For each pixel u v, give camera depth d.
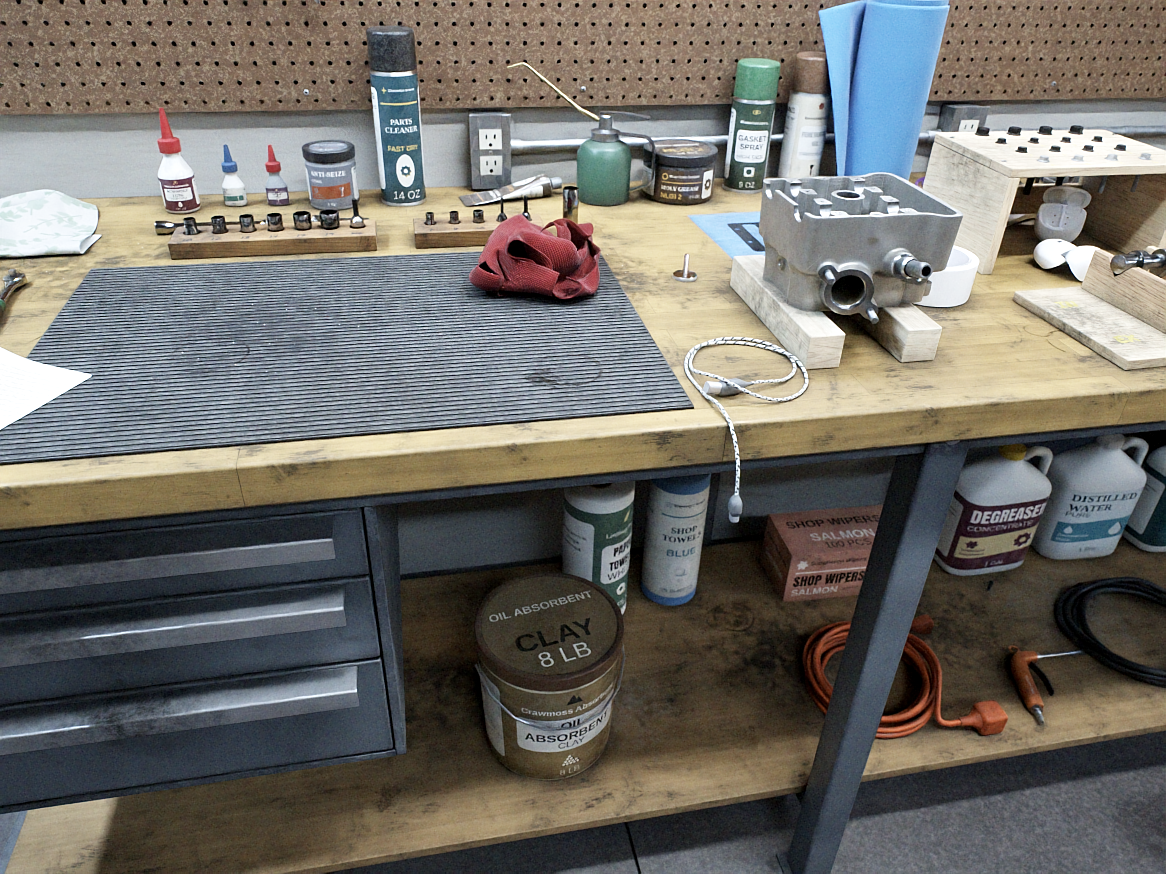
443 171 1.351
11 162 1.226
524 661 1.173
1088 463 1.646
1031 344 0.925
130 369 0.818
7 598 0.775
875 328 0.922
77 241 1.070
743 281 0.997
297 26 1.186
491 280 0.959
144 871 1.145
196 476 0.693
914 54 1.245
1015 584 1.673
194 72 1.191
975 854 1.386
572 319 0.939
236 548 0.756
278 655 0.875
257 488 0.710
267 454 0.710
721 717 1.384
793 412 0.790
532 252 0.956
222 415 0.752
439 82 1.265
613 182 1.270
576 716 1.202
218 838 1.187
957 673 1.476
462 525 1.730
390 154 1.221
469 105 1.286
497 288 0.969
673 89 1.332
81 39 1.145
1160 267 0.985
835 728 1.154
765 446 0.793
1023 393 0.833
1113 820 1.445
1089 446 1.669
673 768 1.301
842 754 1.154
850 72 1.335
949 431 0.828
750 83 1.277
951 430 0.828
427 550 1.746
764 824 1.421
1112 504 1.667
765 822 1.424
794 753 1.330
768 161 1.448
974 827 1.427
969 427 0.830
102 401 0.769
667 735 1.352
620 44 1.282
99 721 0.836
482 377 0.824
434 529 1.722
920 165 1.507
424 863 1.349
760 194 1.361
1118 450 1.643
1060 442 1.938
